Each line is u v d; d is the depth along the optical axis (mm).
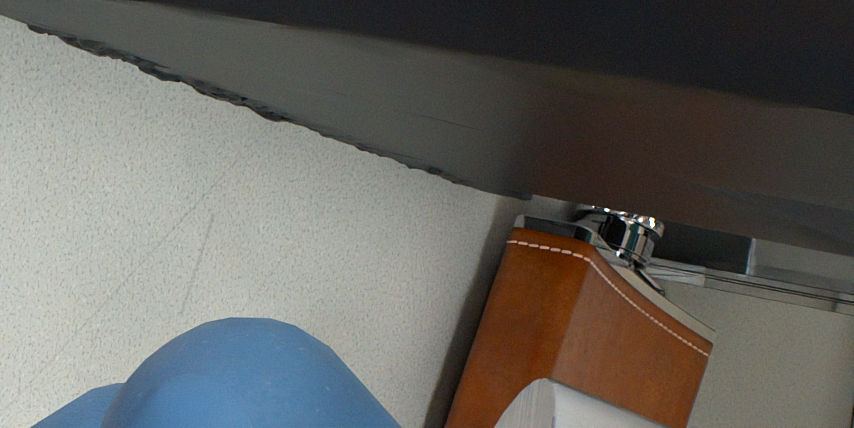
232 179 509
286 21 346
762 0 300
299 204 530
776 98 297
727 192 429
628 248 608
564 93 342
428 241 574
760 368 735
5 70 448
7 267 460
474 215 587
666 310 626
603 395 608
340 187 540
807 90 294
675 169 410
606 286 593
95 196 475
